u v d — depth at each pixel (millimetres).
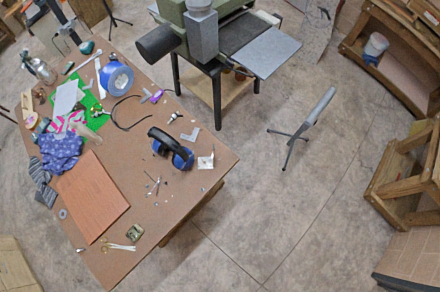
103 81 702
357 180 1552
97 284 1229
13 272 925
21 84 1945
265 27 1061
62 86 838
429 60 1229
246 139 1672
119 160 711
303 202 1493
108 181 663
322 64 1999
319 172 1578
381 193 1270
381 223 1413
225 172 702
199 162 710
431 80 1648
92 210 624
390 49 1875
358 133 1710
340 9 2014
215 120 1576
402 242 1199
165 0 733
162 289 1253
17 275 943
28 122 728
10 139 1653
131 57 2006
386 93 1902
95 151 722
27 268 1103
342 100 1836
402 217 1255
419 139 1187
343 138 1689
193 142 739
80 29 2266
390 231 1383
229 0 899
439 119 956
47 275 1202
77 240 599
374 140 1688
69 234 604
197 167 707
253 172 1576
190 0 631
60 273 1226
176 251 1359
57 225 1373
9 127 1710
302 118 1751
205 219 1448
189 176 695
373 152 1644
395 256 1166
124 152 722
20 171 1526
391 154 1448
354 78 1951
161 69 1933
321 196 1508
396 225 1286
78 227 599
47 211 1409
